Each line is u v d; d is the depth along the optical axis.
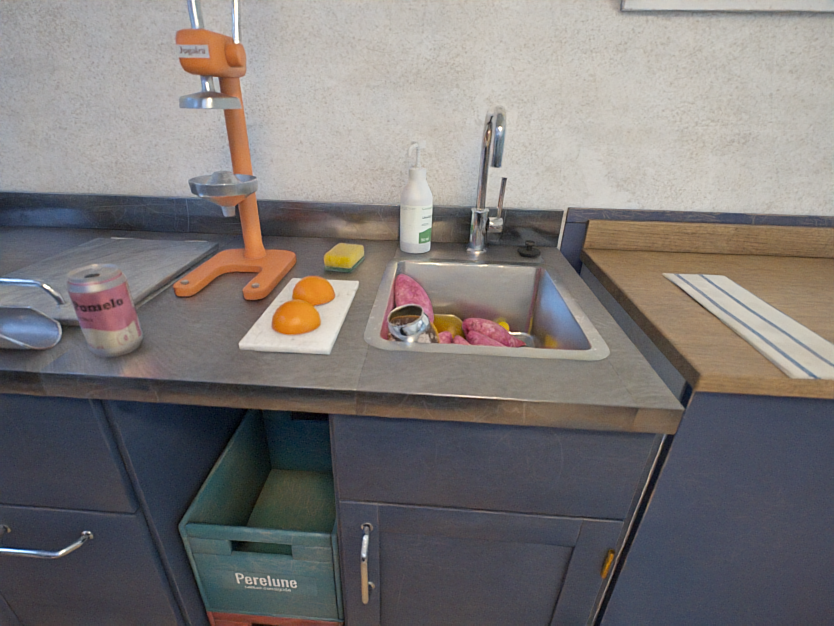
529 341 0.986
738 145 0.947
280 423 1.167
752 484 0.686
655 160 0.973
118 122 1.019
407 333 0.629
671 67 0.891
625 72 0.901
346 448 0.606
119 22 0.926
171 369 0.563
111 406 0.628
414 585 0.747
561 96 0.929
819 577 0.773
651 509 0.727
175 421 0.792
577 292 0.814
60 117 1.024
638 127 0.945
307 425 1.164
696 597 0.823
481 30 0.885
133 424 0.678
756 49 0.867
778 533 0.731
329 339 0.616
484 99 0.942
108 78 0.978
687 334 0.674
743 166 0.965
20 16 0.934
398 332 0.634
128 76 0.973
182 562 0.839
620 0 0.847
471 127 0.969
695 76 0.895
